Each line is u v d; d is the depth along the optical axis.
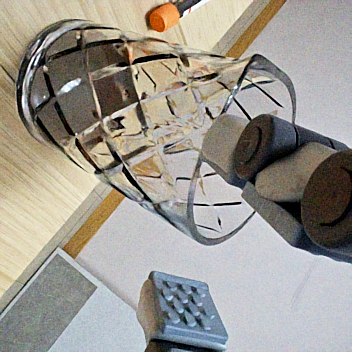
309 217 0.051
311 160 0.062
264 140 0.068
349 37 1.745
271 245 1.351
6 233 0.290
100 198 1.666
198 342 0.090
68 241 1.623
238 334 1.231
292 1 1.994
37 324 1.413
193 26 0.354
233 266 1.353
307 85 1.675
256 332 1.218
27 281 1.541
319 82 1.663
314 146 0.066
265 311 1.243
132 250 1.513
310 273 1.261
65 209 0.325
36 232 0.311
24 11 0.235
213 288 1.334
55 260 1.538
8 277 0.308
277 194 0.060
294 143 0.068
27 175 0.283
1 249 0.292
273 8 2.001
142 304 0.100
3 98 0.246
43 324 1.406
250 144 0.072
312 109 1.600
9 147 0.263
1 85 0.242
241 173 0.072
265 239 1.369
